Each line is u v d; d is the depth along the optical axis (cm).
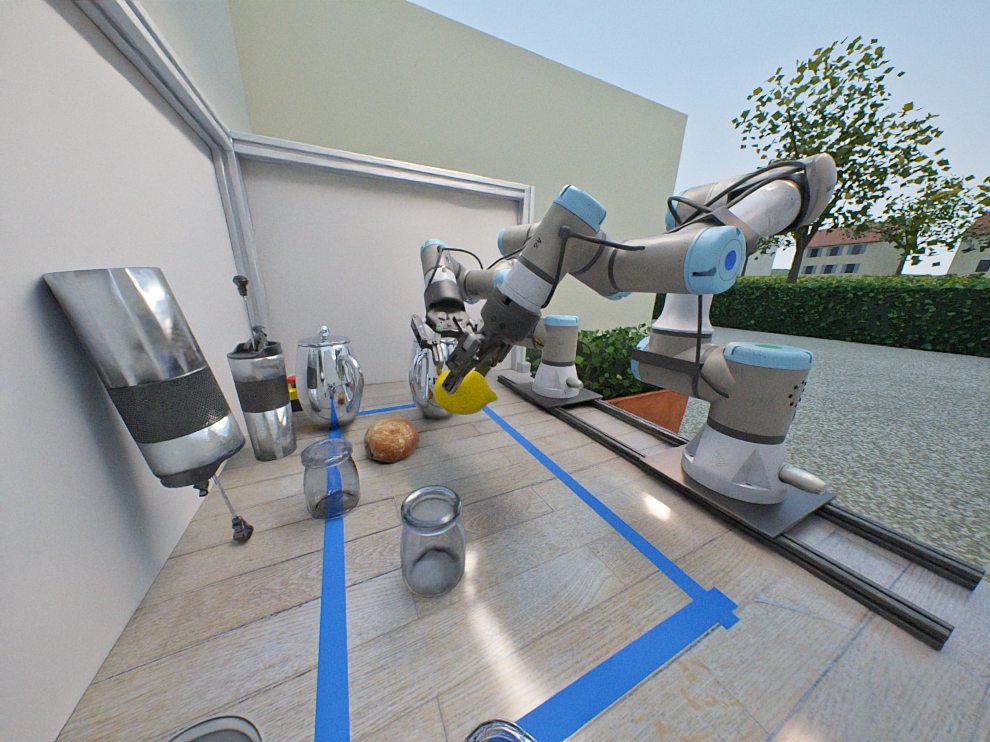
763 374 38.4
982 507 169.1
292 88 154.3
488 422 69.5
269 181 71.4
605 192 252.2
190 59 86.0
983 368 484.3
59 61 27.9
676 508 43.4
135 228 35.7
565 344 75.9
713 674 24.8
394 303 90.9
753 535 38.4
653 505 43.9
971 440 245.9
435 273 55.9
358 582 31.8
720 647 26.7
